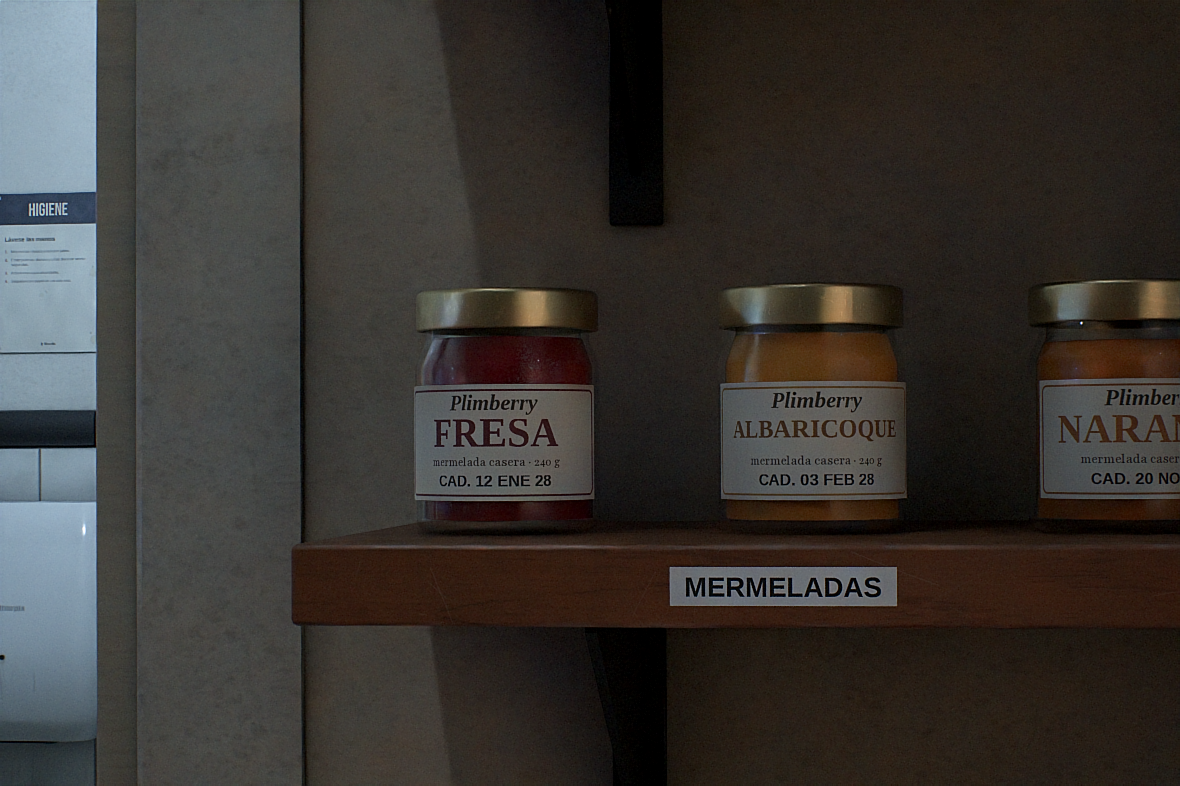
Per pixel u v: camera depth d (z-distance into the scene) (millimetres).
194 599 919
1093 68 885
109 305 933
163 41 926
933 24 894
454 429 766
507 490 761
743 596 688
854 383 750
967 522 861
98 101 936
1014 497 886
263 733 914
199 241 922
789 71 901
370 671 917
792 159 900
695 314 903
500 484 761
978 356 889
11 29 2930
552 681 908
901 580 682
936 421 890
